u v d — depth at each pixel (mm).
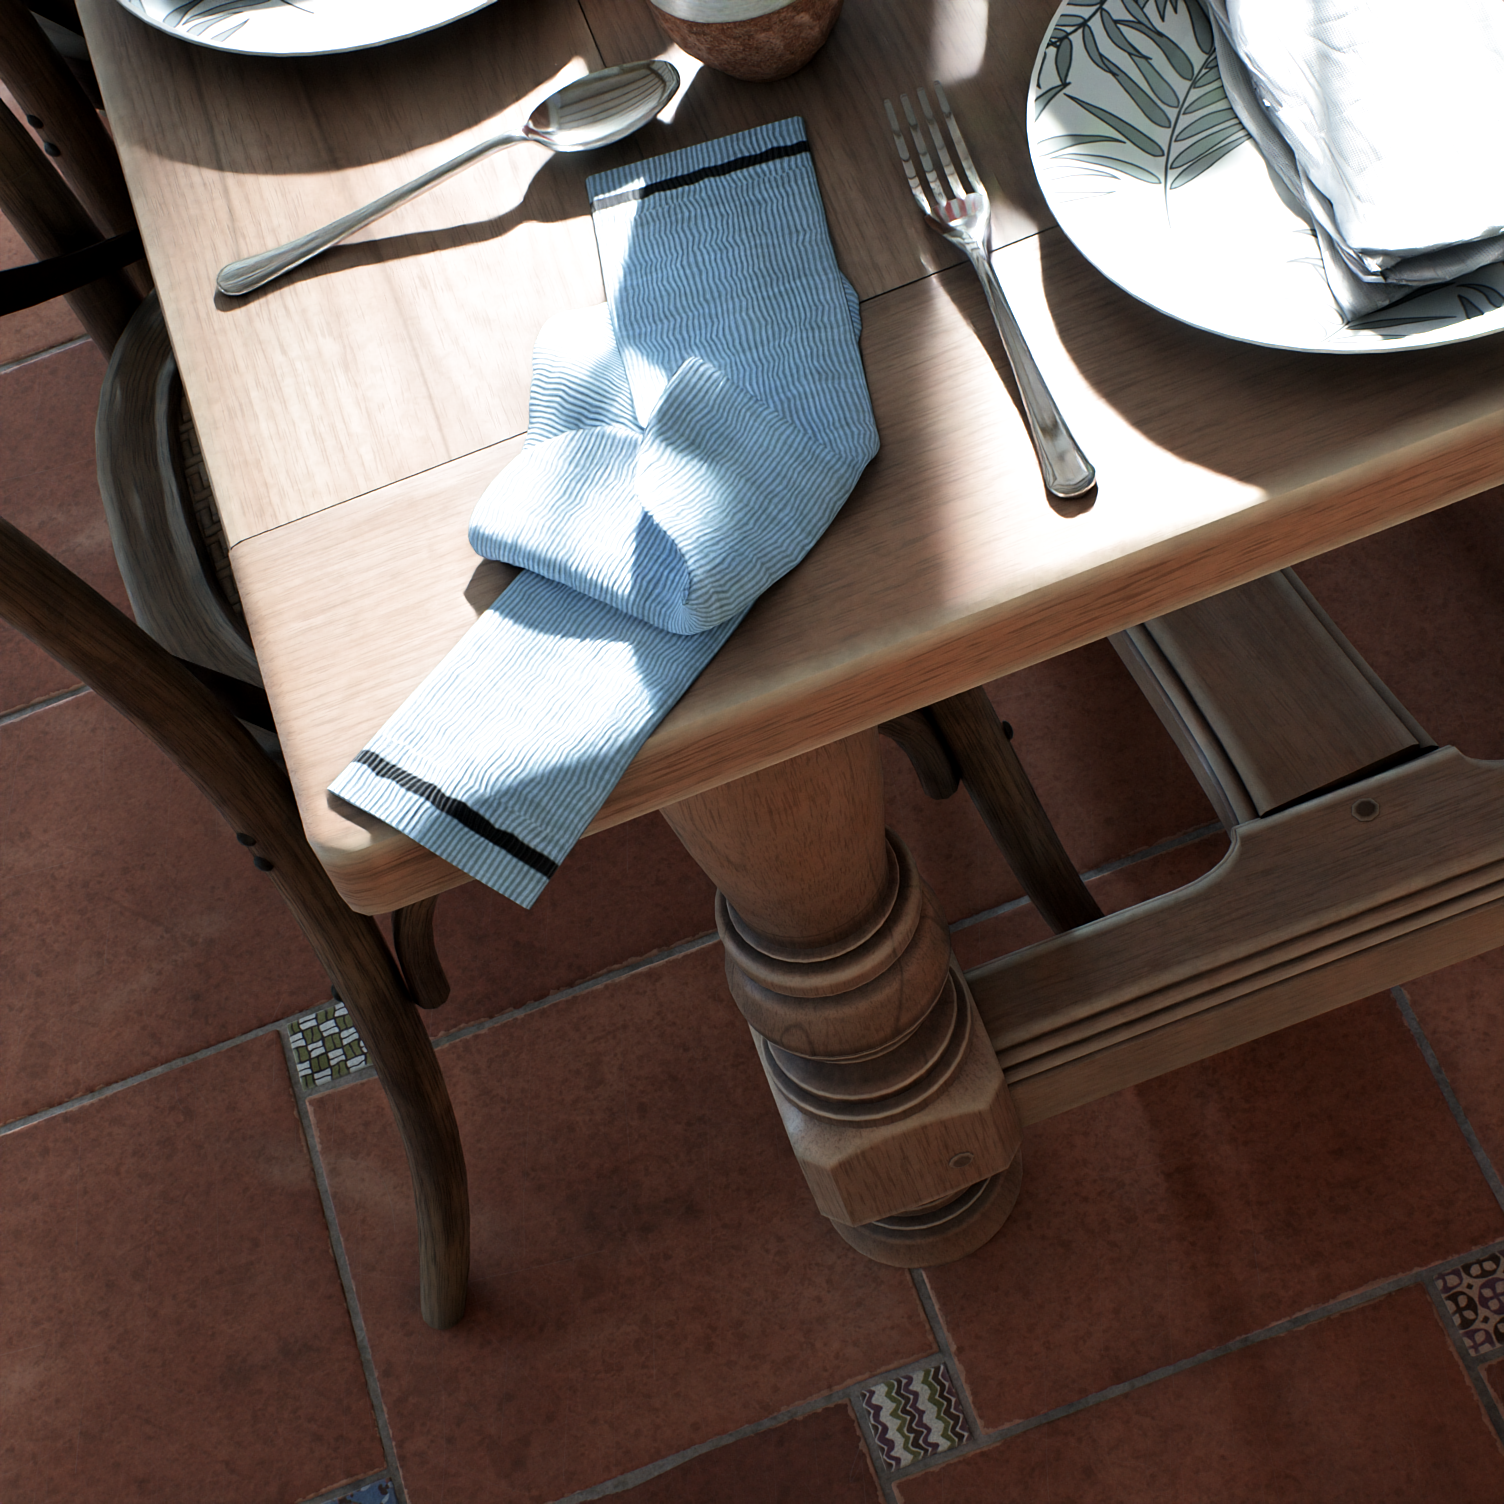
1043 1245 1924
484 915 2134
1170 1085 1962
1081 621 1233
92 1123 2112
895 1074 1735
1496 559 2116
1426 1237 1876
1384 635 2103
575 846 2148
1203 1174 1926
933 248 1313
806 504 1243
